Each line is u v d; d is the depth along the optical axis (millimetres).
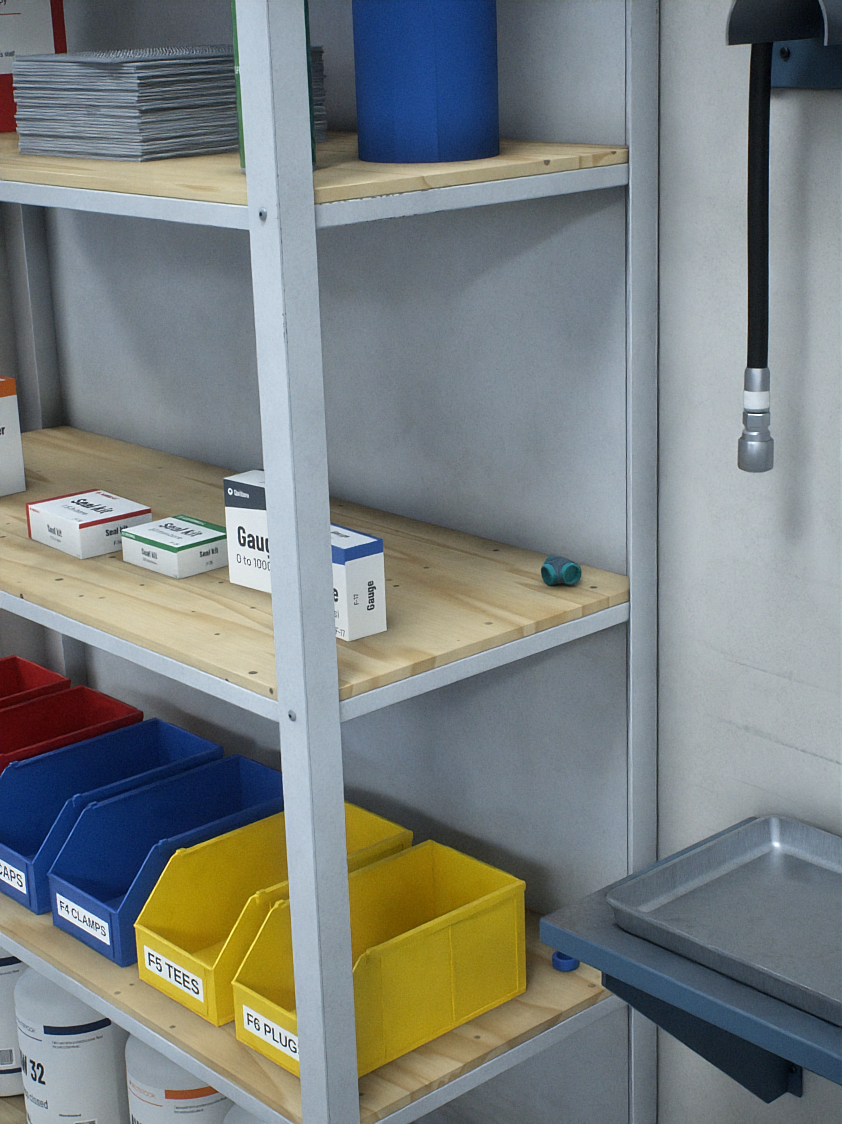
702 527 1843
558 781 2068
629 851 2010
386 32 1675
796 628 1784
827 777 1796
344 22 2055
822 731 1788
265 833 2109
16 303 2720
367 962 1809
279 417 1550
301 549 1577
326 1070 1717
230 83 1859
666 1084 2059
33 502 2121
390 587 1912
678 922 1668
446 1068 1844
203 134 1849
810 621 1769
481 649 1754
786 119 1666
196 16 2247
